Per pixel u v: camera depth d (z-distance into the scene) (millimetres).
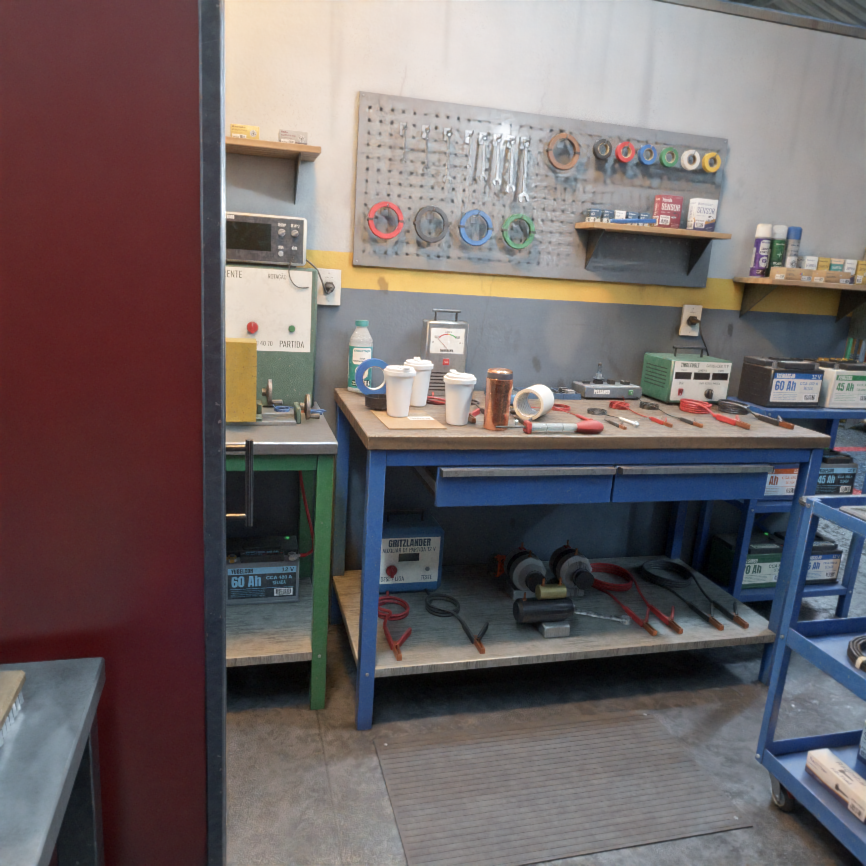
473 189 2480
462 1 2337
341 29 2265
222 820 1017
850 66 2751
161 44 776
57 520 870
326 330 2484
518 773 1960
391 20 2296
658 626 2429
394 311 2529
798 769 1899
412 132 2382
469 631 2266
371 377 2483
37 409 834
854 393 2817
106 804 977
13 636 890
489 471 1979
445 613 2388
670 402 2636
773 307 2926
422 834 1727
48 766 694
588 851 1711
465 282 2569
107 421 857
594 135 2544
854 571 2979
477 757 2012
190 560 924
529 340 2687
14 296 799
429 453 1947
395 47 2319
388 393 2085
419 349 2586
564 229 2600
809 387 2755
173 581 925
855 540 2953
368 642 2035
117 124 784
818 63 2714
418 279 2523
